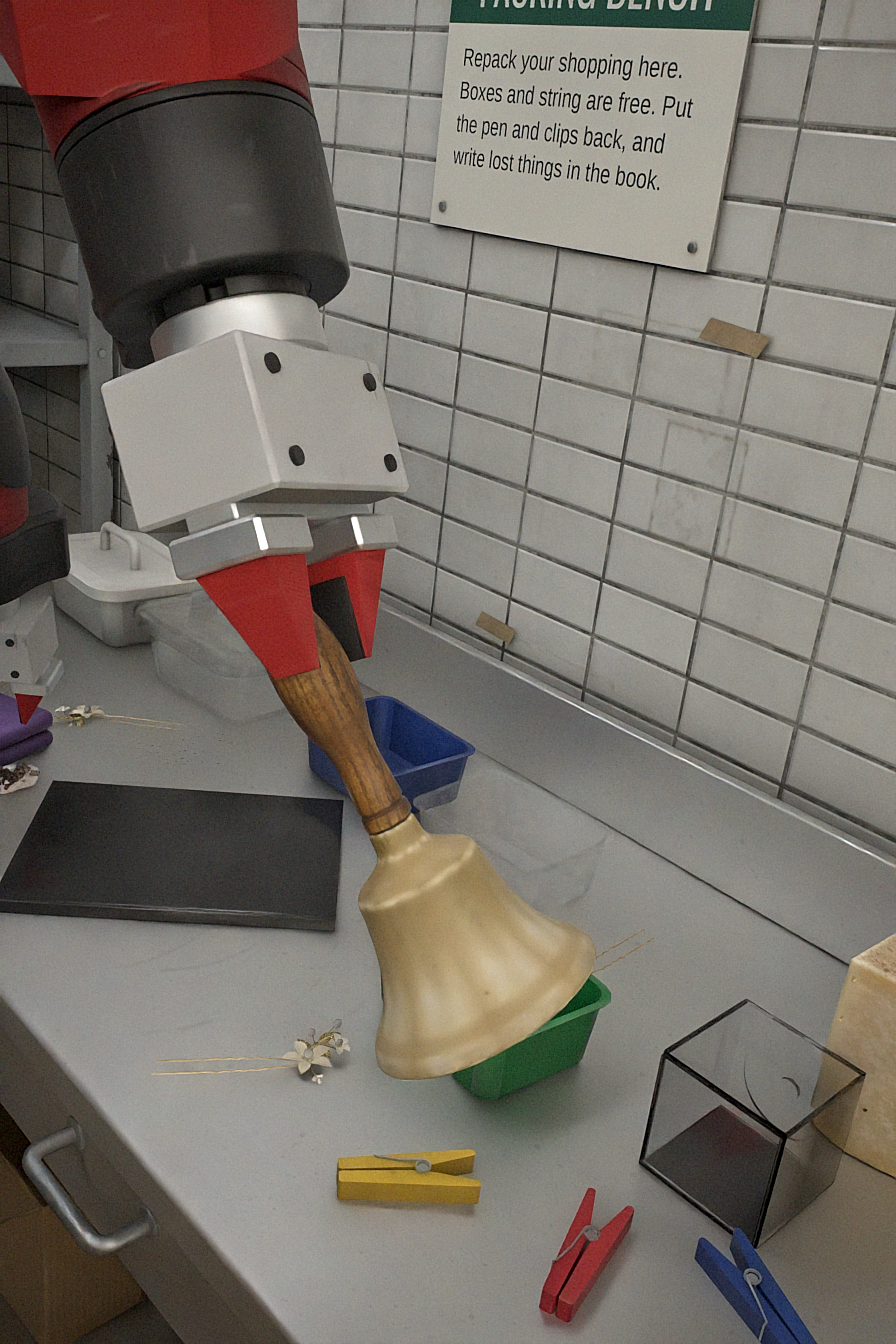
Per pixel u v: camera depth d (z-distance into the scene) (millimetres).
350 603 414
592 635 1060
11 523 842
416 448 1181
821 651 901
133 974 802
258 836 951
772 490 906
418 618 1226
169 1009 774
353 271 1200
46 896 852
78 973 797
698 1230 659
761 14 845
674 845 994
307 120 388
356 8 1131
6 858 908
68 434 1694
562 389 1034
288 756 1099
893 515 842
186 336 379
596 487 1026
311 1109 709
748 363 901
